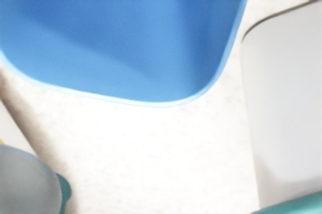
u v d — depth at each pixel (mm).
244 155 352
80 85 208
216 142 347
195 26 224
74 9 233
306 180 225
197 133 344
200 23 222
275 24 296
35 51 211
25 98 333
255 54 289
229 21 197
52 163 356
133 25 234
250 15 306
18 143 324
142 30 232
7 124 320
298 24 290
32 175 85
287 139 243
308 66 267
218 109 336
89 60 217
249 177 361
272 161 240
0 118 315
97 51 221
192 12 230
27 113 338
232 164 356
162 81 215
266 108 261
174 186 364
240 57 306
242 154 352
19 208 80
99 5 238
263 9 304
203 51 214
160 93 211
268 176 238
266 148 247
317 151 233
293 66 271
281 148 241
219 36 204
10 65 201
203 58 212
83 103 334
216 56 204
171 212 375
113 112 337
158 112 337
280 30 292
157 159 354
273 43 287
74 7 233
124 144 348
